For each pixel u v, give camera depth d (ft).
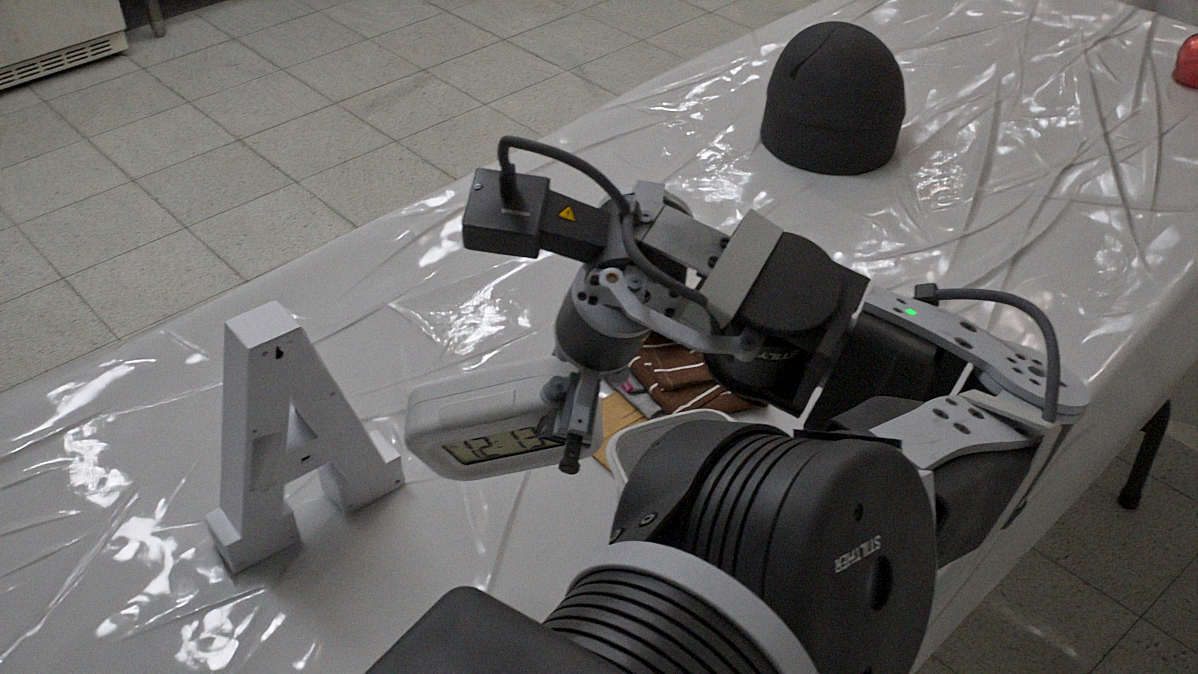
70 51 11.263
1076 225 4.544
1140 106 5.296
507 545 3.325
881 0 6.221
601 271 2.047
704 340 1.946
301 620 3.133
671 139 5.152
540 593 3.188
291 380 3.040
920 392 1.924
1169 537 6.433
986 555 3.492
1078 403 1.865
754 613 1.209
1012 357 1.941
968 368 3.884
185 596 3.206
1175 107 5.283
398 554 3.308
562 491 3.487
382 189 9.530
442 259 4.457
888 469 1.360
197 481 3.554
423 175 9.689
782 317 1.921
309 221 9.175
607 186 1.948
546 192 2.055
